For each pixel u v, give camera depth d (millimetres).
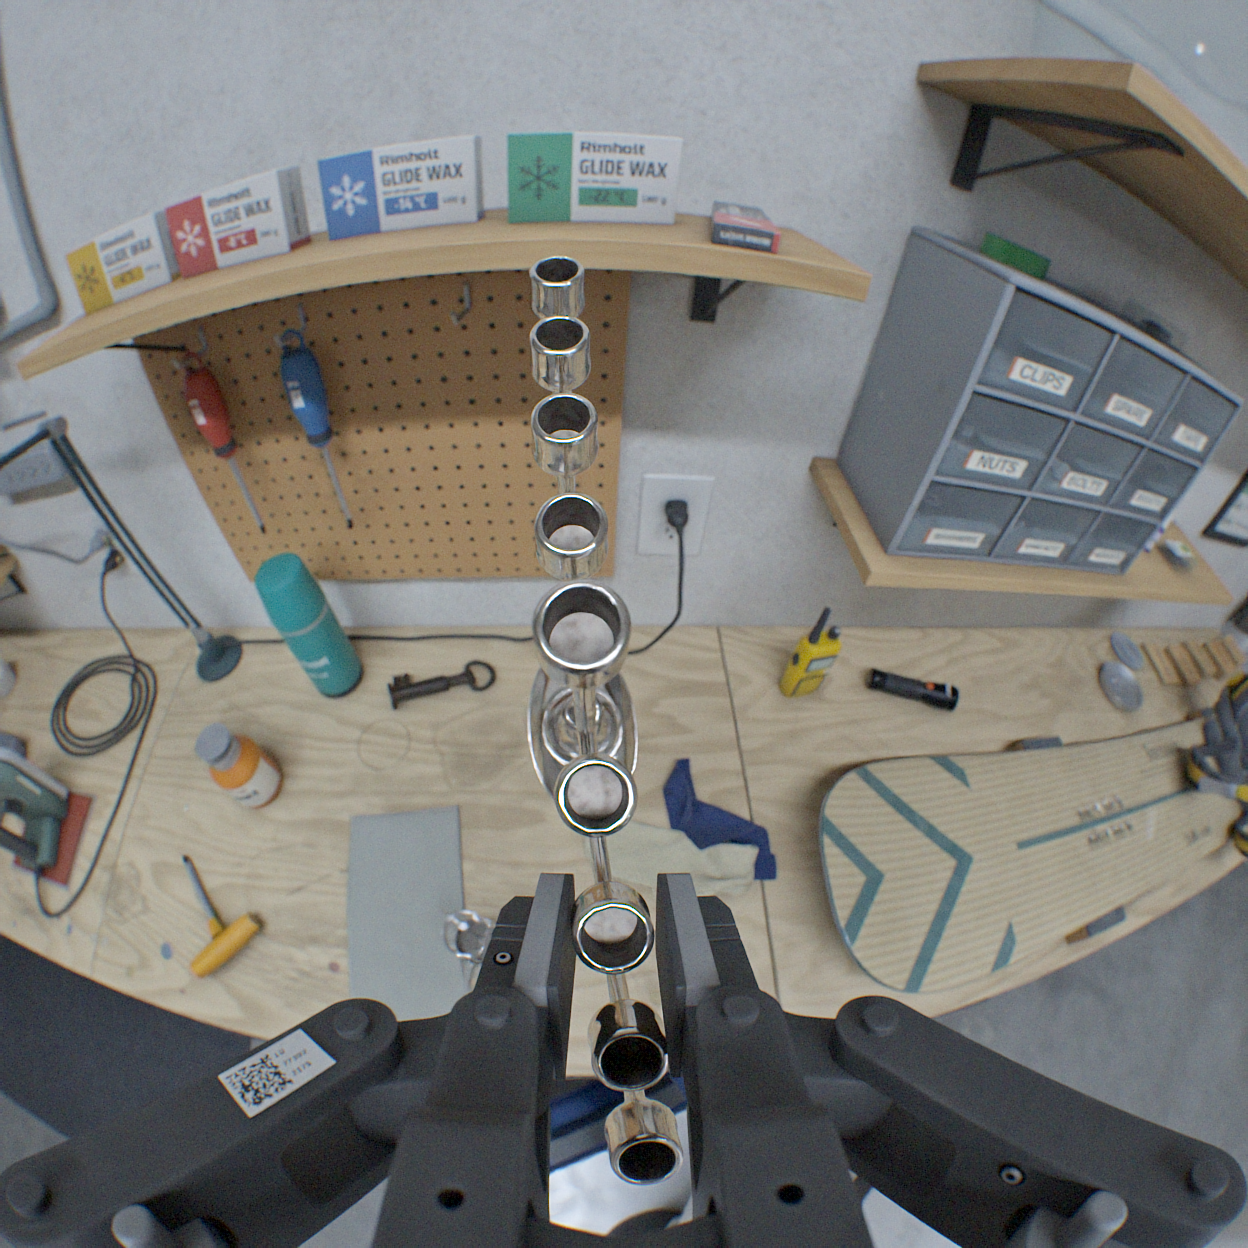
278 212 235
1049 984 1147
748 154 316
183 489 501
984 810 559
